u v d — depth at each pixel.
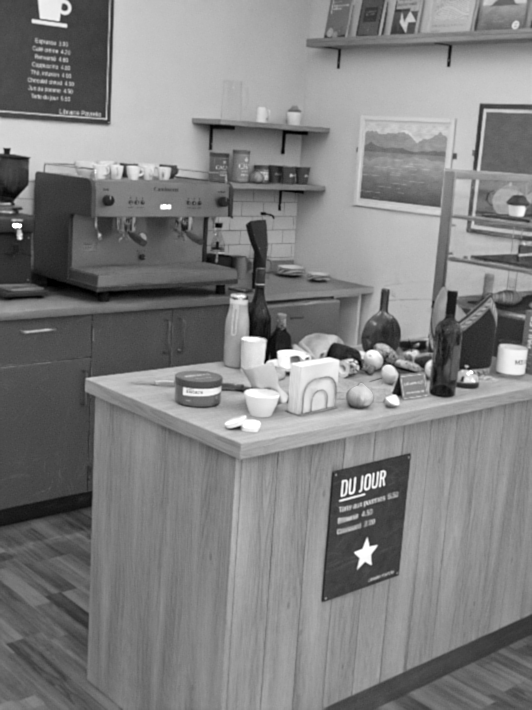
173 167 4.492
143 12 4.571
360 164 5.044
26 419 3.907
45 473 4.015
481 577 3.093
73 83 4.395
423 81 4.706
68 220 4.144
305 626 2.585
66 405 4.016
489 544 3.086
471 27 4.413
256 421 2.386
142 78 4.638
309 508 2.503
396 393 2.767
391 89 4.859
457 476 2.899
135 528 2.657
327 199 5.259
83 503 4.253
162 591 2.586
